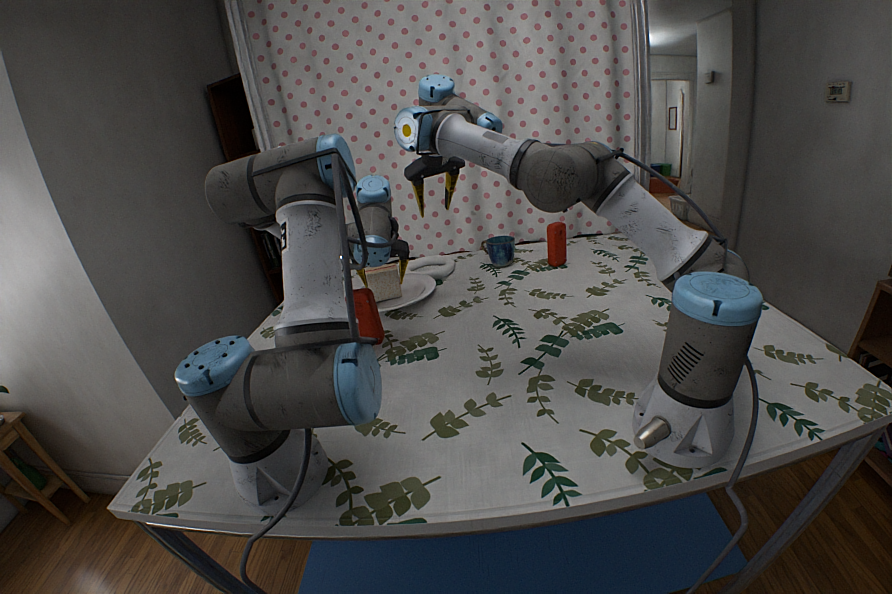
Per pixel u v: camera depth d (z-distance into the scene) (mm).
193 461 453
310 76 903
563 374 533
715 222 3477
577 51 885
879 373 903
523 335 652
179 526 374
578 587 717
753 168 1708
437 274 962
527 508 343
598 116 975
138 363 923
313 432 491
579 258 972
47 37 554
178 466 444
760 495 981
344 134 976
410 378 583
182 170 1176
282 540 1134
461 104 504
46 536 1068
